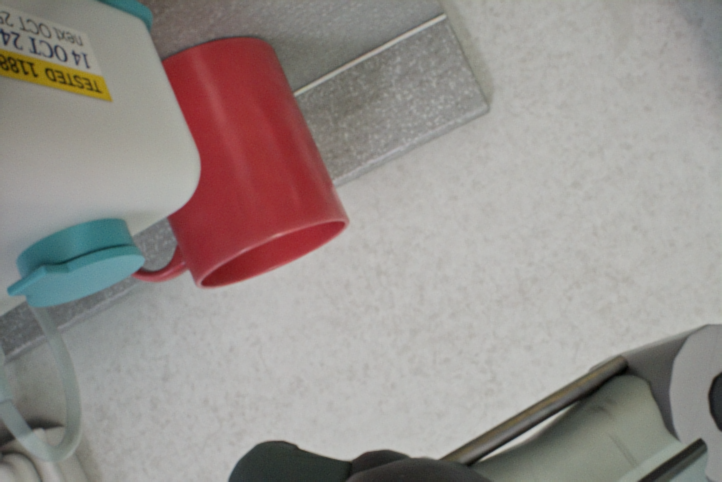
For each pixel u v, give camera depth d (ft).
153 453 1.755
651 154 1.533
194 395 1.728
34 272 0.733
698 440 0.257
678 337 0.273
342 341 1.662
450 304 1.619
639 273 1.552
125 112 0.763
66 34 0.716
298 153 1.253
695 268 1.534
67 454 1.752
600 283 1.566
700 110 1.512
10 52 0.628
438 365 1.632
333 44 1.440
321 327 1.668
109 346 1.756
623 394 0.265
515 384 1.608
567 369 1.588
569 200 1.566
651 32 1.517
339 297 1.657
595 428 0.255
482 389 1.620
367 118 1.562
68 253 0.765
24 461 1.663
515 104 1.571
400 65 1.544
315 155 1.293
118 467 1.773
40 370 1.792
